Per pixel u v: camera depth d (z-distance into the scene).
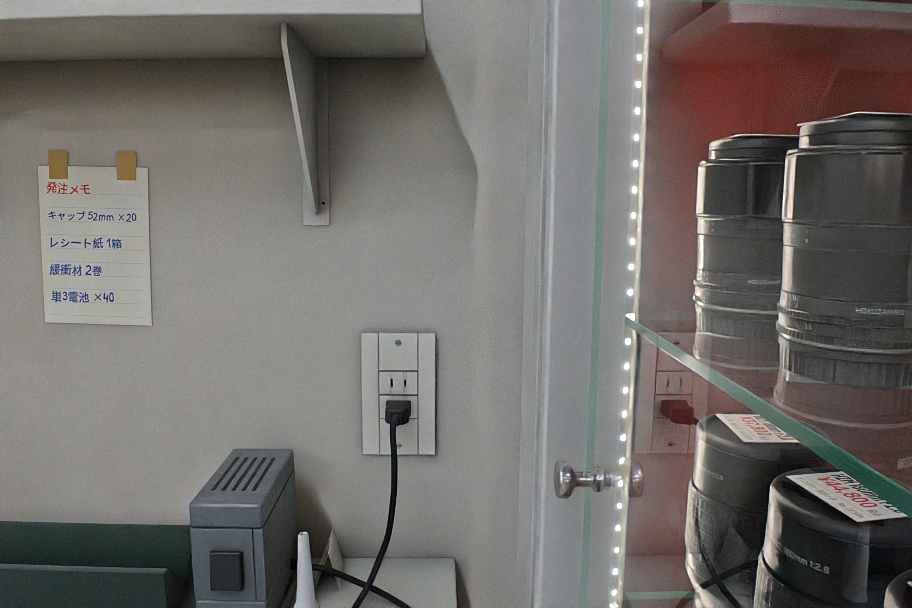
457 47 0.616
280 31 0.514
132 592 0.536
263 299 0.646
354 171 0.630
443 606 0.601
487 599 0.697
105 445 0.664
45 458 0.665
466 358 0.659
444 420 0.668
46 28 0.491
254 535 0.512
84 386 0.655
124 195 0.627
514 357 0.660
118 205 0.629
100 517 0.675
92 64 0.611
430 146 0.629
